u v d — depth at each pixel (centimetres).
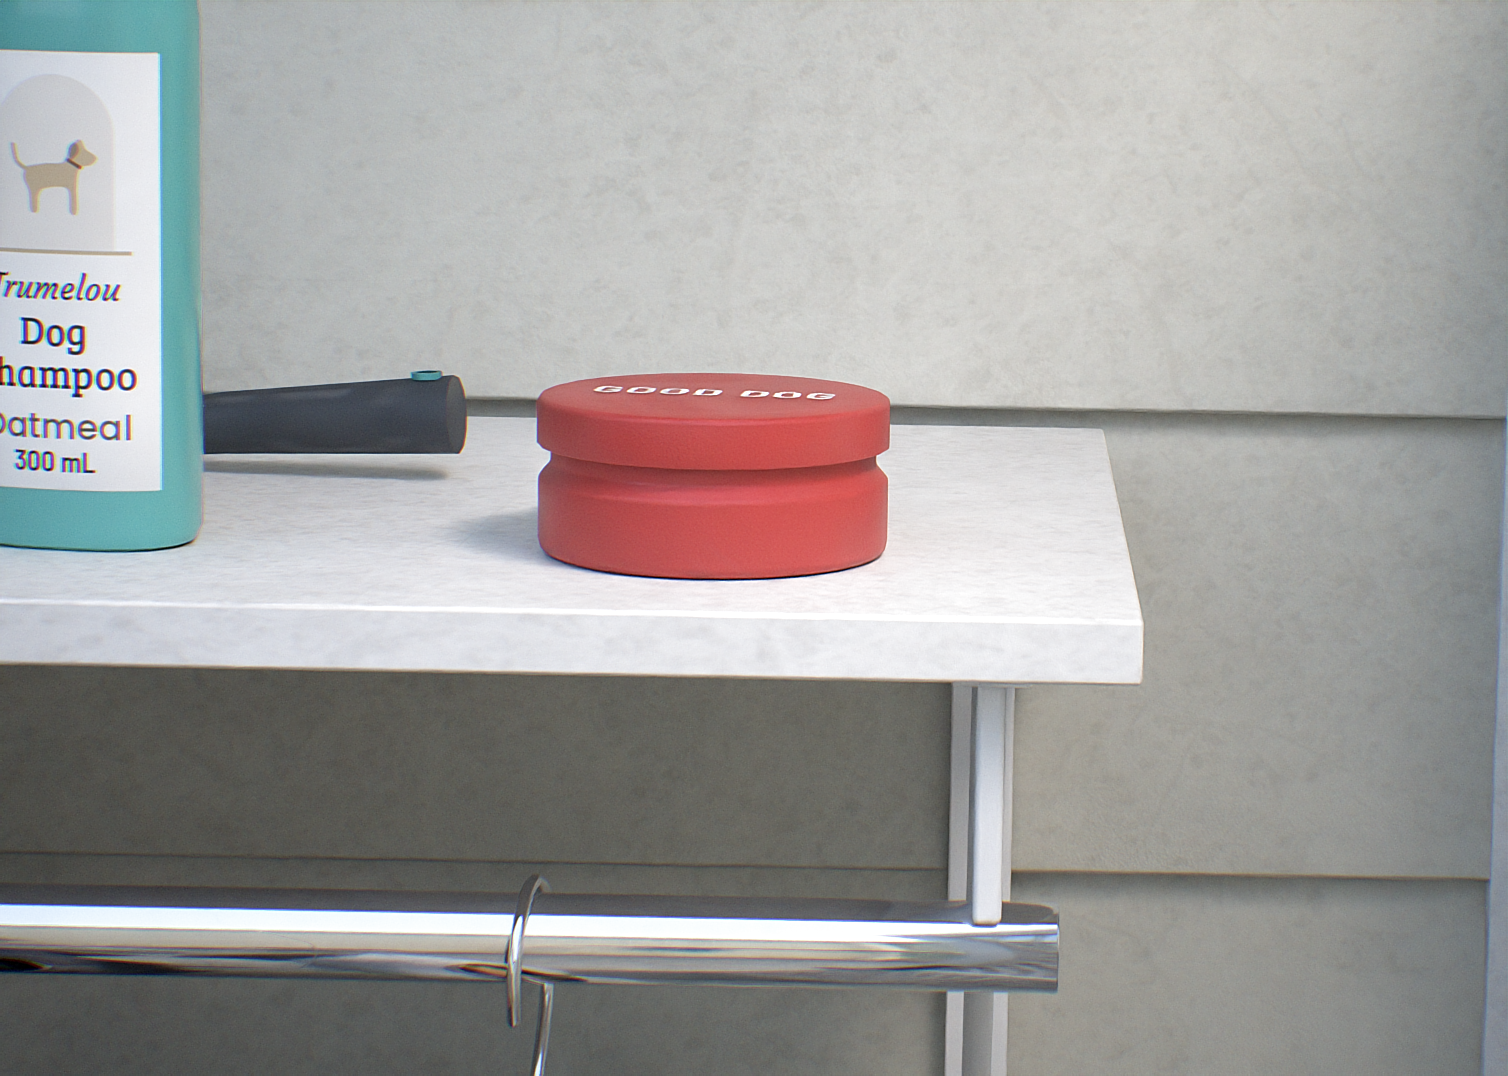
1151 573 154.6
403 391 137.2
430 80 152.3
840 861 155.3
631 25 152.2
